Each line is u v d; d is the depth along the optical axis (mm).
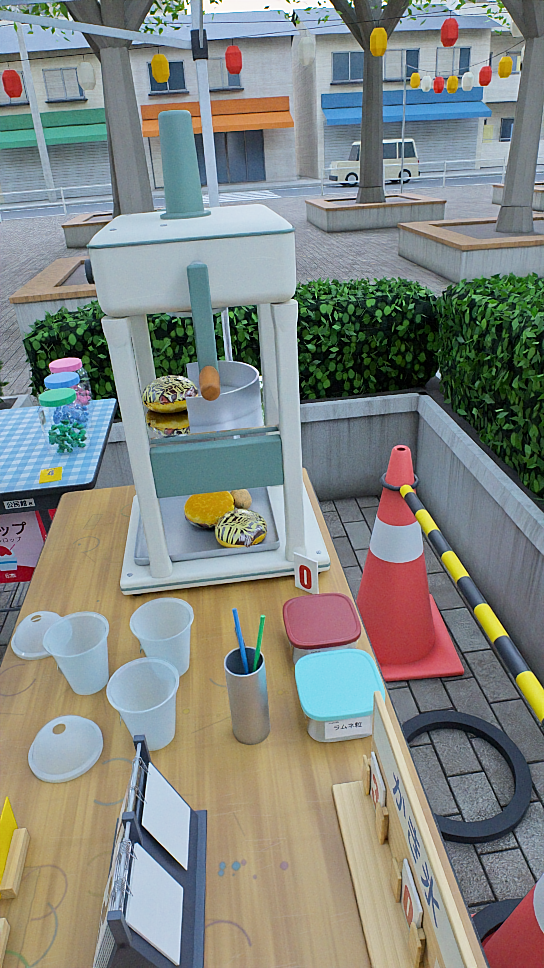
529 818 1399
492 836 1351
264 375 1214
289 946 600
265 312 1153
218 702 880
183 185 897
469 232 7342
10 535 1771
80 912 638
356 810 709
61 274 6118
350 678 829
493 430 2014
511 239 6430
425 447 2528
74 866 682
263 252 832
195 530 1198
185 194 903
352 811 708
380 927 598
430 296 2471
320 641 895
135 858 561
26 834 704
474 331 2072
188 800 747
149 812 609
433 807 1440
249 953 596
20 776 789
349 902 633
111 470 2517
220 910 633
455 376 2202
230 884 656
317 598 980
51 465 1599
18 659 979
